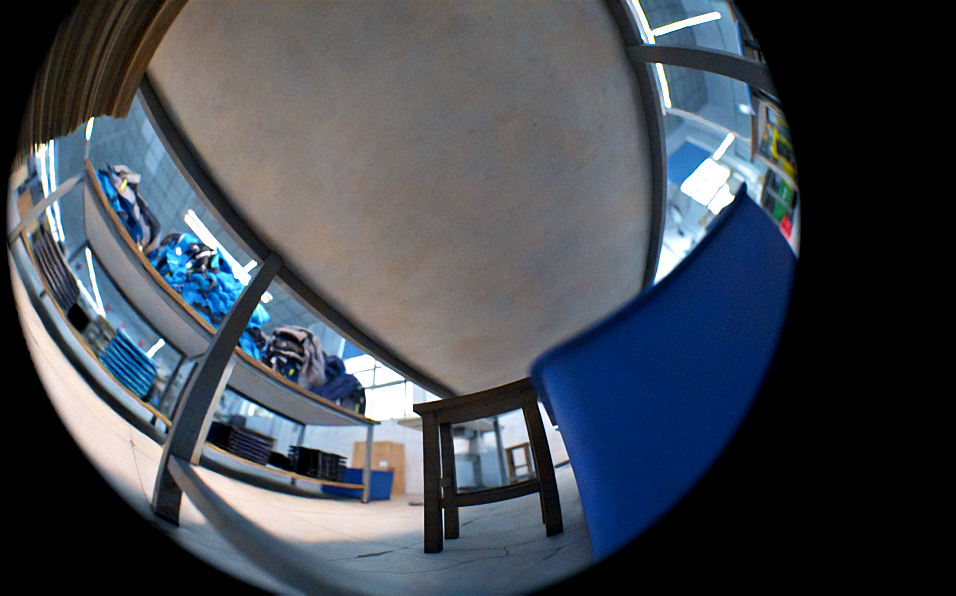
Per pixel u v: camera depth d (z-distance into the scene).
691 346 0.077
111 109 0.159
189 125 0.396
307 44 0.340
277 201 0.496
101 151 3.232
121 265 0.751
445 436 0.542
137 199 0.797
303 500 0.591
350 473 1.250
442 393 0.911
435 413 0.511
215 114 0.392
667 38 1.946
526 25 0.312
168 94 0.349
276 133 0.422
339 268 0.585
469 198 0.488
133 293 0.878
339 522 0.347
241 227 0.506
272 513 0.259
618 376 0.116
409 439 2.446
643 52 0.243
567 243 0.544
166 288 0.771
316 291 0.629
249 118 0.403
